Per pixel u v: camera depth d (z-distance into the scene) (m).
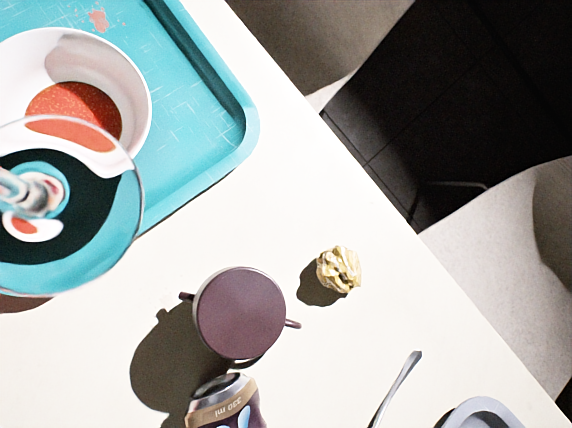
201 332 0.366
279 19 0.885
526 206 0.995
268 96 0.495
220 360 0.440
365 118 1.380
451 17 1.539
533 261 0.986
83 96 0.420
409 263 0.518
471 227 0.916
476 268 0.911
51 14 0.435
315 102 0.856
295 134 0.498
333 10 0.836
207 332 0.367
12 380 0.387
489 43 1.573
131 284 0.426
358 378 0.480
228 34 0.491
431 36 1.501
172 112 0.456
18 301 0.396
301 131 0.501
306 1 0.860
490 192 0.942
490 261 0.930
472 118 1.504
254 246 0.466
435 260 0.529
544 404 0.546
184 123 0.459
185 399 0.426
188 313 0.437
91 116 0.419
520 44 1.617
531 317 0.944
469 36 1.551
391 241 0.515
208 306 0.371
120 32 0.452
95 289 0.416
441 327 0.519
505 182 0.963
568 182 0.946
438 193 1.421
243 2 0.870
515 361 0.543
